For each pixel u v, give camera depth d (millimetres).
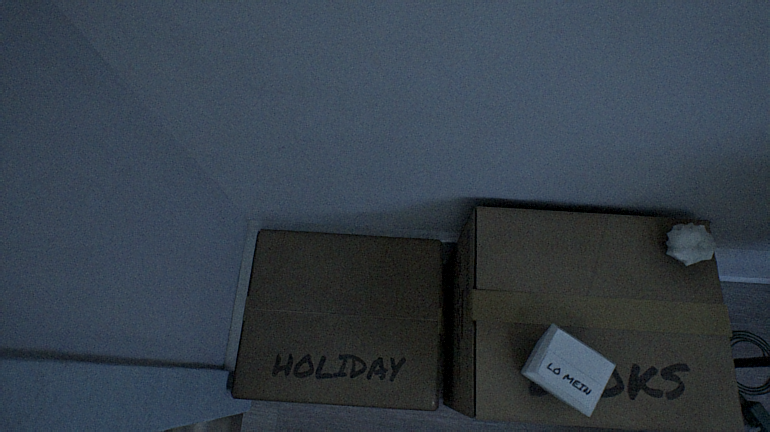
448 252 1073
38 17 409
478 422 1031
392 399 858
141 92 558
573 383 585
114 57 497
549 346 600
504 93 517
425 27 428
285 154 694
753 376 1070
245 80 523
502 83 500
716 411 671
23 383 393
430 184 767
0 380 370
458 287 891
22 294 410
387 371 873
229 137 653
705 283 732
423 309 911
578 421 664
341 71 497
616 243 752
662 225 762
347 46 459
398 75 497
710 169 658
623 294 725
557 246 748
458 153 658
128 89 546
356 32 439
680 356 695
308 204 892
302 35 448
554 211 769
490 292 723
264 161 721
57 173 442
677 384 682
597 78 482
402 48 457
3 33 375
